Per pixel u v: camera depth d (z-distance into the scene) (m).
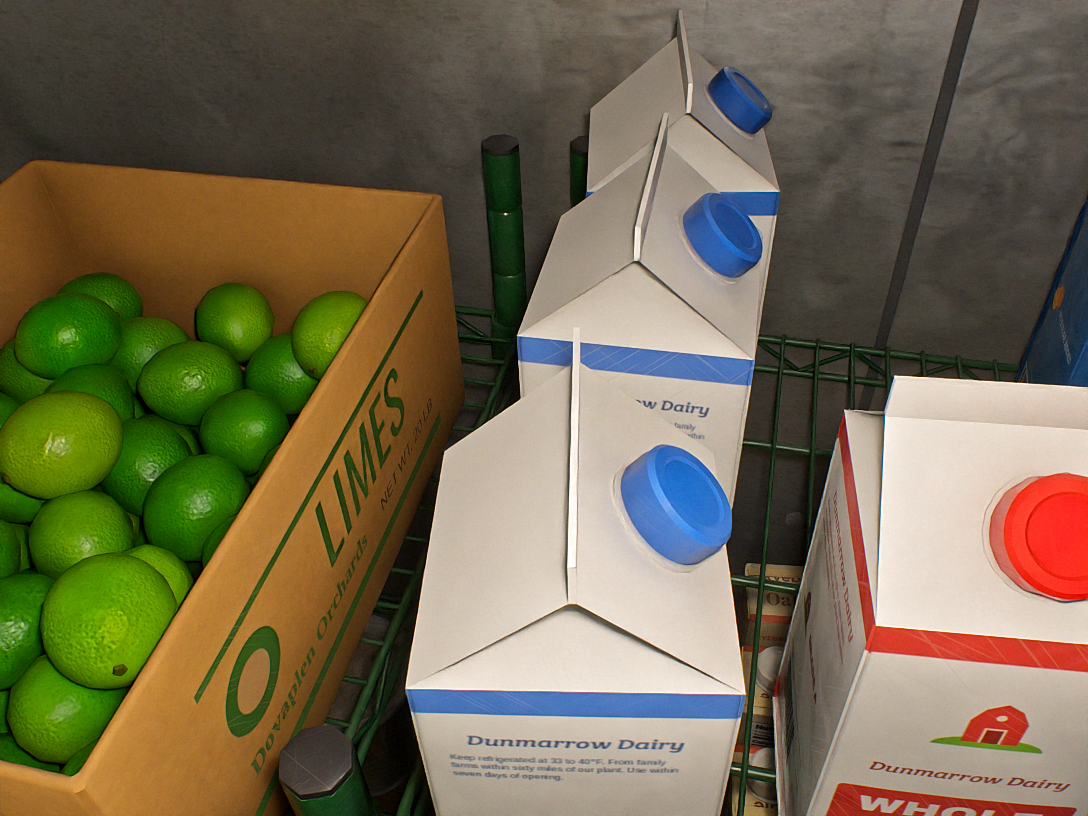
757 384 0.739
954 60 0.546
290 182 0.549
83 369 0.528
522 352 0.380
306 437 0.399
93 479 0.466
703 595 0.268
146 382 0.531
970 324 0.658
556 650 0.256
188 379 0.529
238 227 0.578
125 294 0.598
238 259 0.595
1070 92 0.542
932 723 0.298
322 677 0.449
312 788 0.291
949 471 0.271
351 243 0.566
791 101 0.584
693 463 0.277
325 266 0.583
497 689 0.257
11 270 0.573
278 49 0.644
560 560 0.242
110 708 0.391
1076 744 0.295
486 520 0.280
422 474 0.563
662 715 0.263
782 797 0.416
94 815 0.289
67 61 0.691
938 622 0.267
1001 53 0.537
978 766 0.310
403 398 0.512
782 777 0.419
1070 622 0.263
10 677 0.411
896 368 0.698
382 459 0.491
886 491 0.273
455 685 0.258
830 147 0.598
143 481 0.489
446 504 0.304
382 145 0.675
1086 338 0.467
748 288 0.387
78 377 0.521
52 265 0.607
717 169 0.453
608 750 0.277
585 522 0.251
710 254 0.366
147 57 0.672
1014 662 0.272
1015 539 0.253
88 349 0.533
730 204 0.381
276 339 0.549
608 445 0.281
